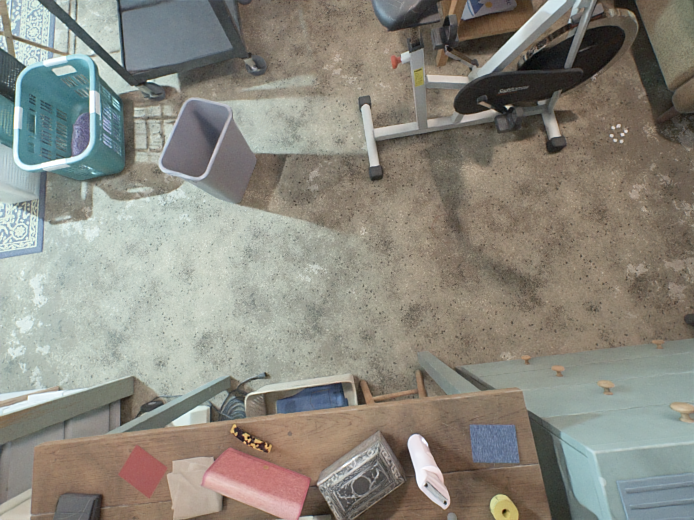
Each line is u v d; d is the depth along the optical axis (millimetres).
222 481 509
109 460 623
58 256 1544
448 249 1387
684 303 1266
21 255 1563
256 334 1391
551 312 1302
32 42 1618
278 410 1302
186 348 1406
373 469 527
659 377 795
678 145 1383
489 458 565
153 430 638
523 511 547
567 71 1105
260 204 1503
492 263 1359
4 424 900
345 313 1374
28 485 1002
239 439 590
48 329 1479
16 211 1605
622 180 1376
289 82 1613
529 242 1362
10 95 1550
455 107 1225
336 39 1636
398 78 1563
